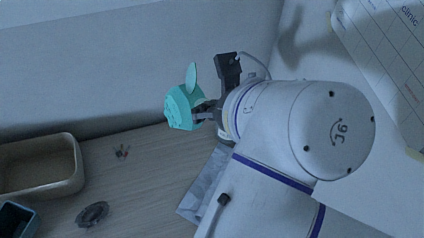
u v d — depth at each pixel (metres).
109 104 1.020
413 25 0.526
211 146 1.112
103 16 0.775
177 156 1.090
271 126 0.385
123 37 0.838
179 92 0.753
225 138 1.087
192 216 0.992
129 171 1.060
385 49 0.593
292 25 0.886
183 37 0.894
